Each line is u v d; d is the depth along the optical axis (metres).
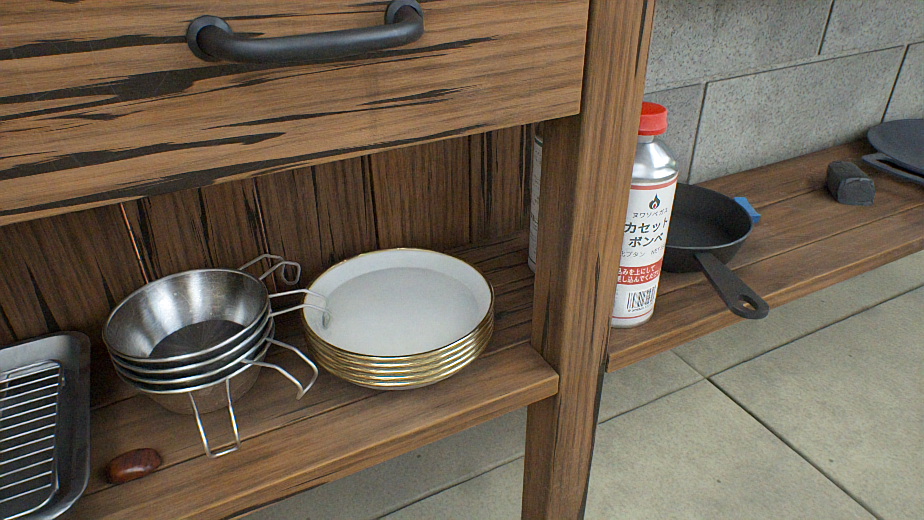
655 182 0.502
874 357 0.988
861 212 0.766
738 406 0.903
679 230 0.726
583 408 0.566
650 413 0.893
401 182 0.655
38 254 0.528
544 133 0.458
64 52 0.266
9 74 0.261
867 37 0.870
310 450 0.461
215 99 0.302
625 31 0.393
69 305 0.559
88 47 0.269
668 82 0.743
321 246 0.648
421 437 0.484
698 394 0.924
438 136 0.367
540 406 0.578
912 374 0.954
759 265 0.668
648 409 0.899
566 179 0.447
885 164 0.888
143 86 0.286
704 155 0.831
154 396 0.465
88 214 0.531
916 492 0.774
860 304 1.108
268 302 0.507
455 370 0.505
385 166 0.638
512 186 0.725
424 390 0.513
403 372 0.485
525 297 0.623
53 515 0.383
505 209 0.736
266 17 0.295
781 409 0.896
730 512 0.754
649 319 0.588
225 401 0.491
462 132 0.373
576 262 0.471
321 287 0.575
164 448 0.464
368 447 0.464
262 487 0.435
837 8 0.815
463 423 0.499
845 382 0.941
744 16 0.748
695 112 0.786
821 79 0.867
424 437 0.486
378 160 0.631
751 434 0.857
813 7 0.794
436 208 0.691
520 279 0.653
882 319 1.071
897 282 1.165
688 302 0.612
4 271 0.522
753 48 0.780
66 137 0.281
